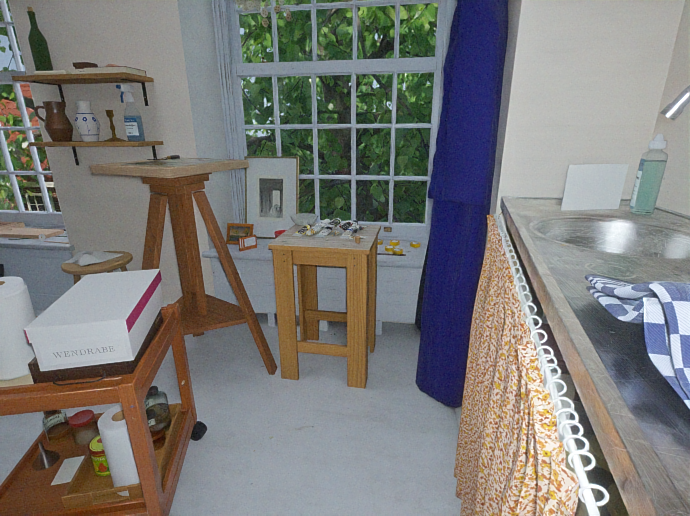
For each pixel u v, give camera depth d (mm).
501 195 1069
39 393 861
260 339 1757
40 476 1133
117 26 1839
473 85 987
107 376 914
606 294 416
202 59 1990
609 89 948
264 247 2207
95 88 1955
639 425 244
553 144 1007
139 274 1113
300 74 2151
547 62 950
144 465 954
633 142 976
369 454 1363
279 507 1174
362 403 1616
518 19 942
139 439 928
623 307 391
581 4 902
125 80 1793
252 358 1937
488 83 969
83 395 871
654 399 273
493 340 756
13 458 1355
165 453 1154
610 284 403
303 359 1926
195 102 1944
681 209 850
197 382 1756
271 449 1386
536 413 323
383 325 2254
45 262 2347
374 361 1906
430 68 2030
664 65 914
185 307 1765
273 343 2072
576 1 902
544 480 306
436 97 2070
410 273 2001
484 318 876
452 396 1359
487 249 994
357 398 1646
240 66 2181
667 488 201
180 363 1322
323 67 2113
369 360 1915
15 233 2446
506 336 590
